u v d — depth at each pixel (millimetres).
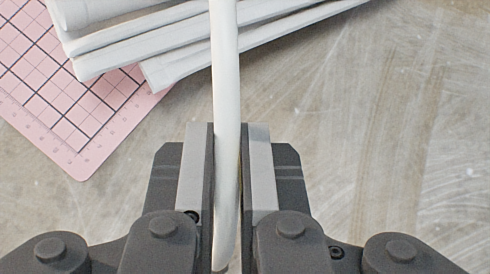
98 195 372
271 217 100
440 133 404
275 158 126
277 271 89
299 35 409
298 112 397
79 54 308
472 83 414
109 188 373
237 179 134
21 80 380
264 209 104
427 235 387
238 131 128
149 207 110
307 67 404
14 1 391
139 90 386
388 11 420
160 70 326
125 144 380
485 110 411
